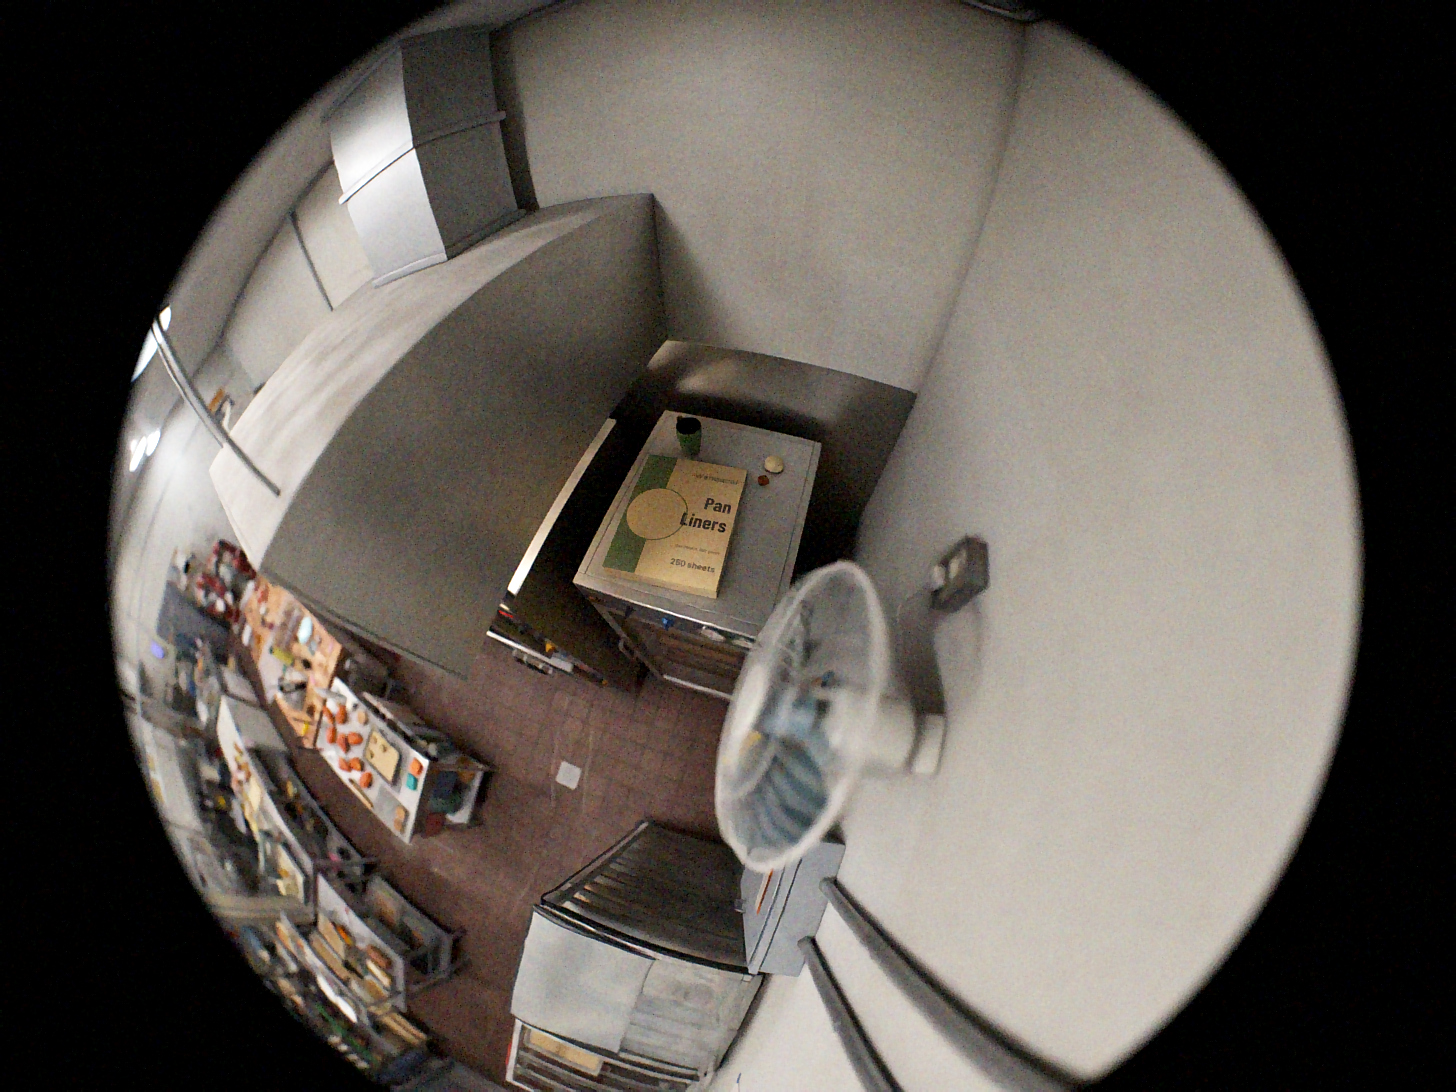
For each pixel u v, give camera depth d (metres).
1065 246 0.291
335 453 0.312
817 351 1.146
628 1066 0.417
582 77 0.382
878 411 1.277
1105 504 0.273
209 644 1.537
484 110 0.354
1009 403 0.515
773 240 0.844
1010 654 0.405
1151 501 0.204
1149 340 0.181
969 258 0.694
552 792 2.294
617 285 0.831
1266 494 0.068
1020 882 0.217
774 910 0.624
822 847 0.698
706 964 0.666
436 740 1.907
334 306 1.127
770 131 0.545
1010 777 0.317
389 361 0.371
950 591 0.557
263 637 1.691
